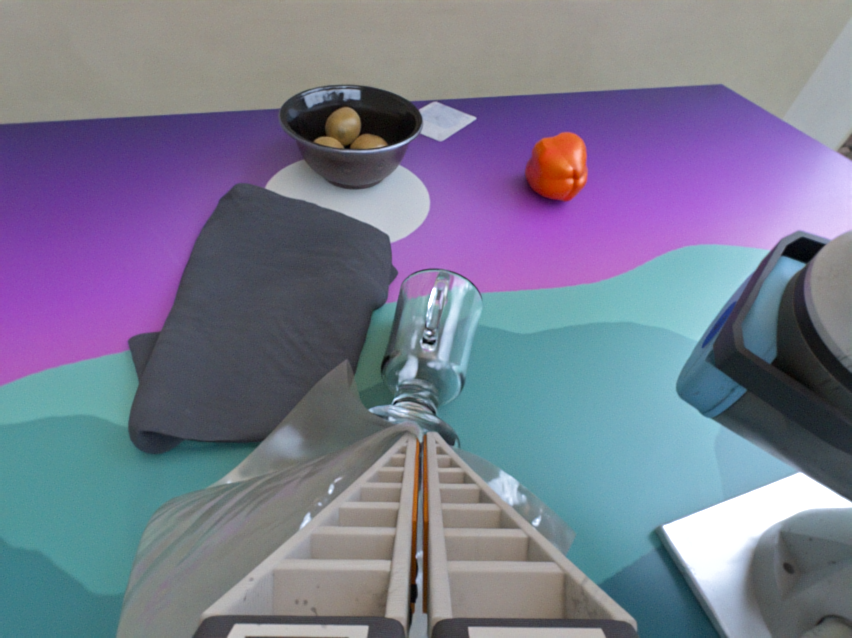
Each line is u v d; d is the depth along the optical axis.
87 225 0.493
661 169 0.691
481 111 0.764
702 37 0.939
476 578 0.077
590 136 0.741
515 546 0.089
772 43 1.005
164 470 0.331
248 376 0.369
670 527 0.327
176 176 0.566
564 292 0.493
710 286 0.522
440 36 0.780
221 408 0.350
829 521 0.288
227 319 0.405
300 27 0.707
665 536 0.324
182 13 0.650
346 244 0.474
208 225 0.493
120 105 0.708
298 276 0.447
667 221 0.601
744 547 0.323
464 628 0.062
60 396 0.361
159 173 0.567
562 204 0.604
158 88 0.708
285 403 0.357
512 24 0.803
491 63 0.842
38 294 0.426
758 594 0.301
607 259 0.537
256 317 0.406
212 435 0.331
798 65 1.074
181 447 0.343
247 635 0.060
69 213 0.503
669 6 0.868
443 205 0.578
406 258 0.506
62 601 0.275
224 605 0.066
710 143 0.764
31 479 0.319
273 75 0.744
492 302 0.473
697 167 0.705
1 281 0.432
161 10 0.640
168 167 0.577
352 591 0.076
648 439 0.384
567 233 0.563
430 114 0.739
